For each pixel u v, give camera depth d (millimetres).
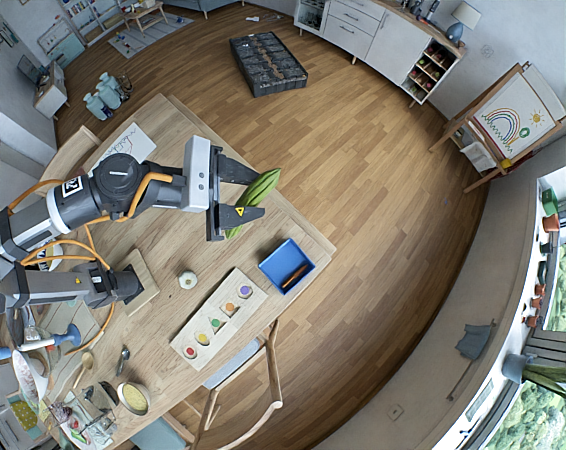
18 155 769
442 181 1478
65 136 1341
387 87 1695
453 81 1280
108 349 396
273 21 1899
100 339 399
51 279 187
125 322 426
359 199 1366
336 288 1222
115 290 344
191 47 1687
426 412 620
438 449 393
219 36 1755
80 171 501
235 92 1519
